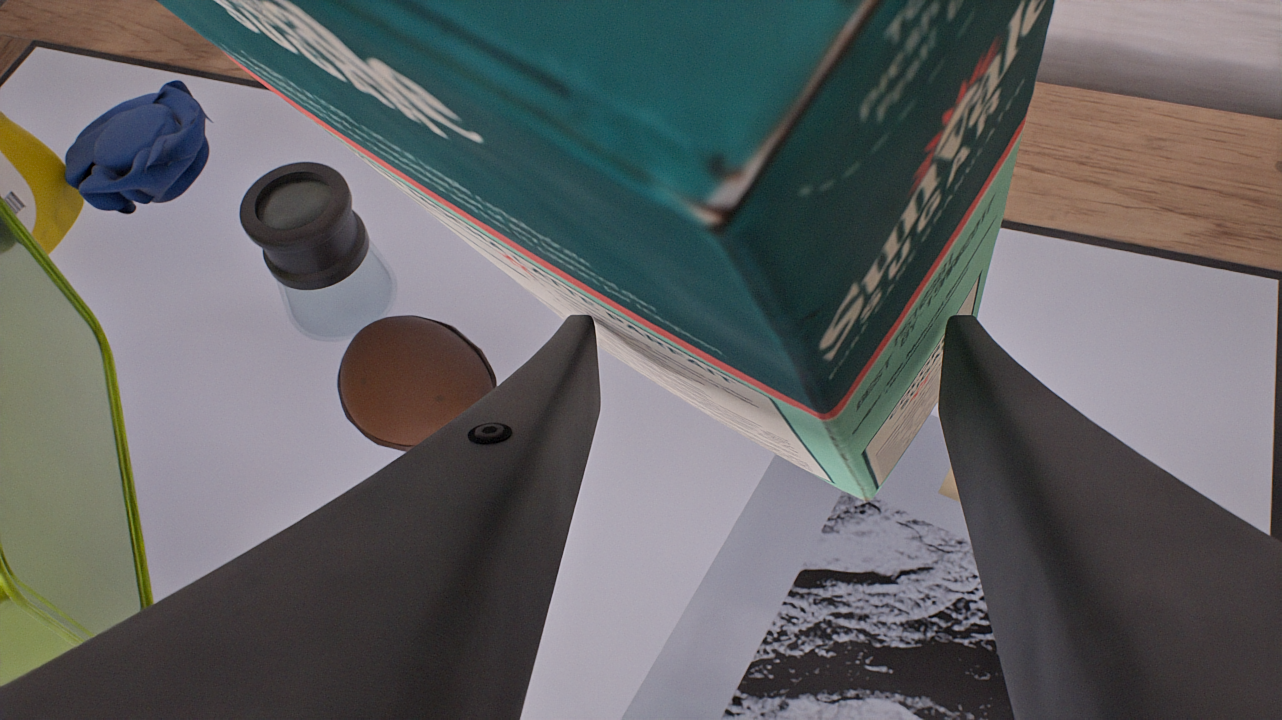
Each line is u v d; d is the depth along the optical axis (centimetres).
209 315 50.0
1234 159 50.0
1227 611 7.9
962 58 6.6
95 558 38.6
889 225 7.5
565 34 5.1
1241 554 8.6
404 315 47.0
